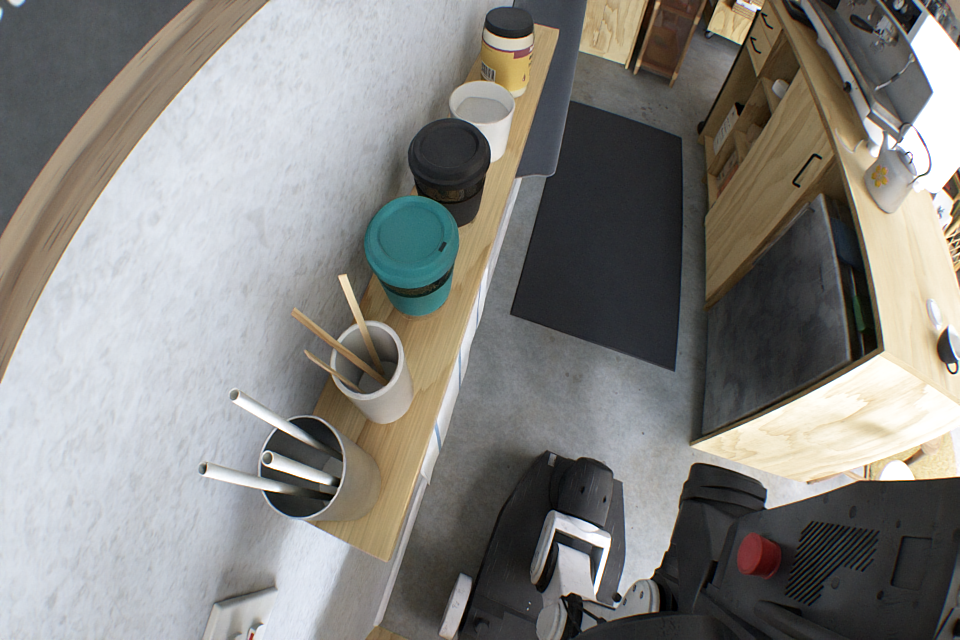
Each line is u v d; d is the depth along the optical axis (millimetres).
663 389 1541
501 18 457
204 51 134
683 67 2460
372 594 983
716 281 1564
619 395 1539
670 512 1349
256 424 275
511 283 1751
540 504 1233
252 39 170
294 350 305
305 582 454
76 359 124
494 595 1127
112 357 143
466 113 459
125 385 153
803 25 1169
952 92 446
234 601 278
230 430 245
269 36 180
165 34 113
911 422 693
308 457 303
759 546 236
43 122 79
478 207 411
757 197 1315
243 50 167
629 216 1885
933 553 94
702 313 1673
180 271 173
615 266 1770
